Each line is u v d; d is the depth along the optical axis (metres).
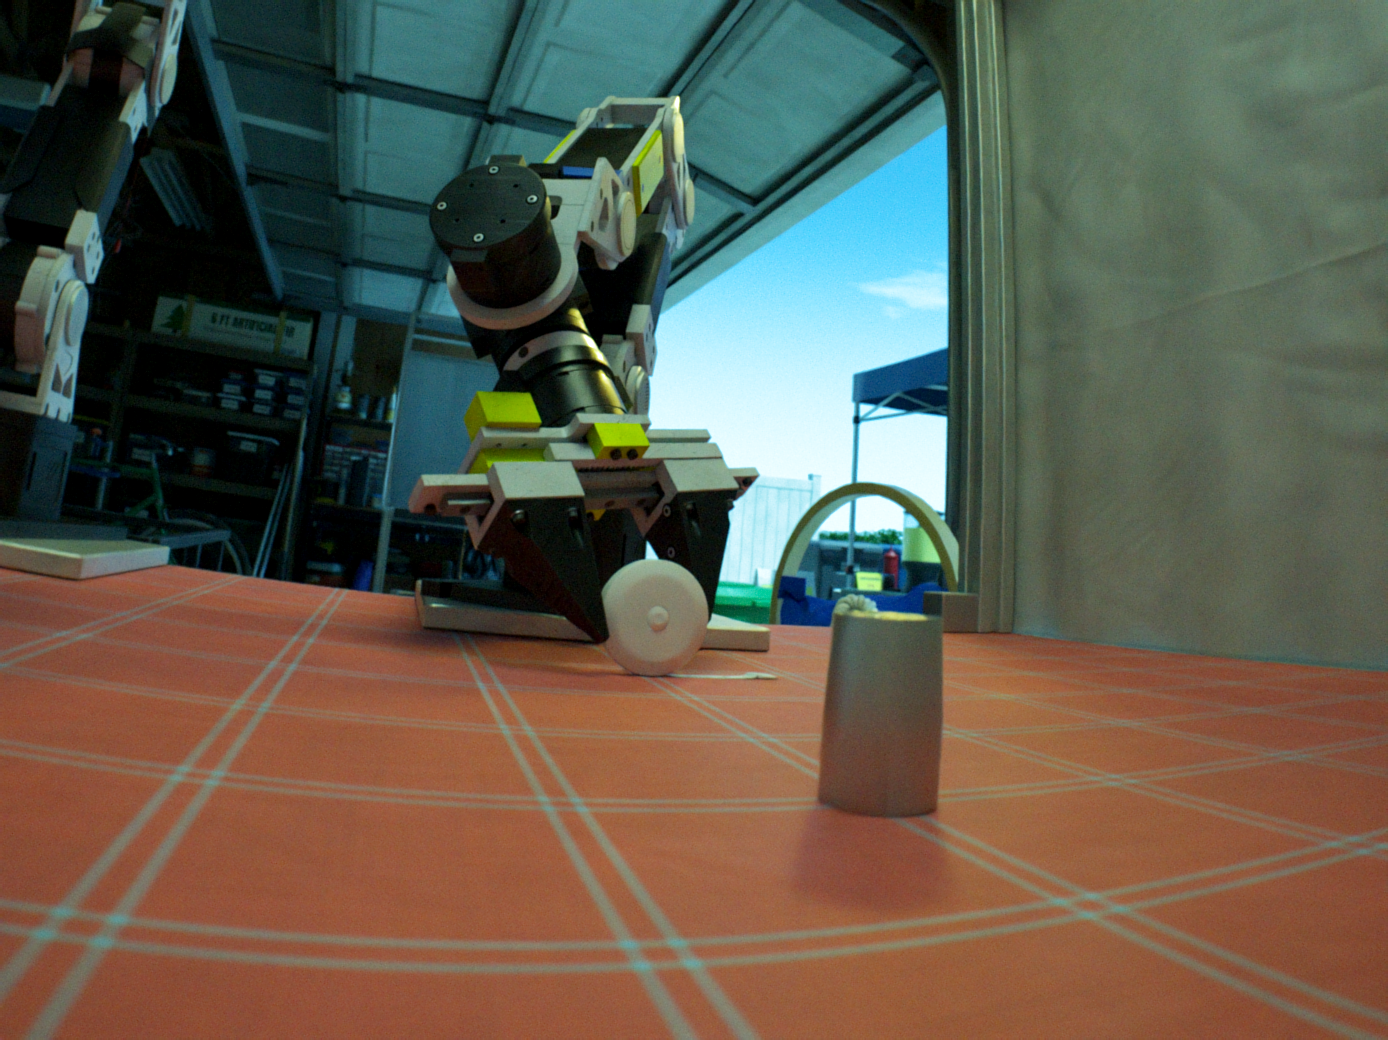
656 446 0.476
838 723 0.209
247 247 6.479
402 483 5.226
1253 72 0.663
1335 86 0.584
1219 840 0.173
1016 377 0.899
